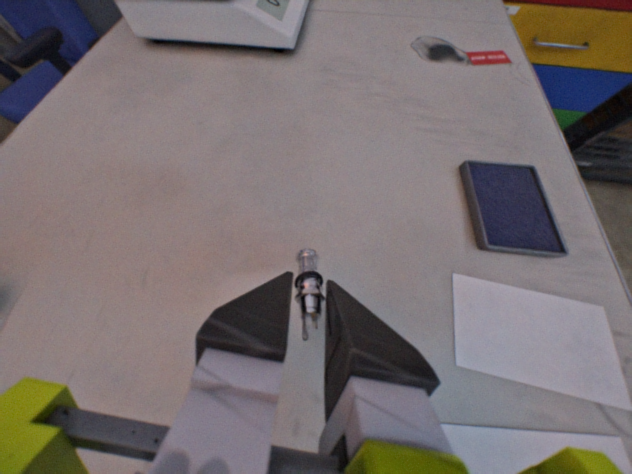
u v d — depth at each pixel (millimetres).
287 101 288
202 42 350
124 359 170
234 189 233
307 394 159
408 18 370
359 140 258
